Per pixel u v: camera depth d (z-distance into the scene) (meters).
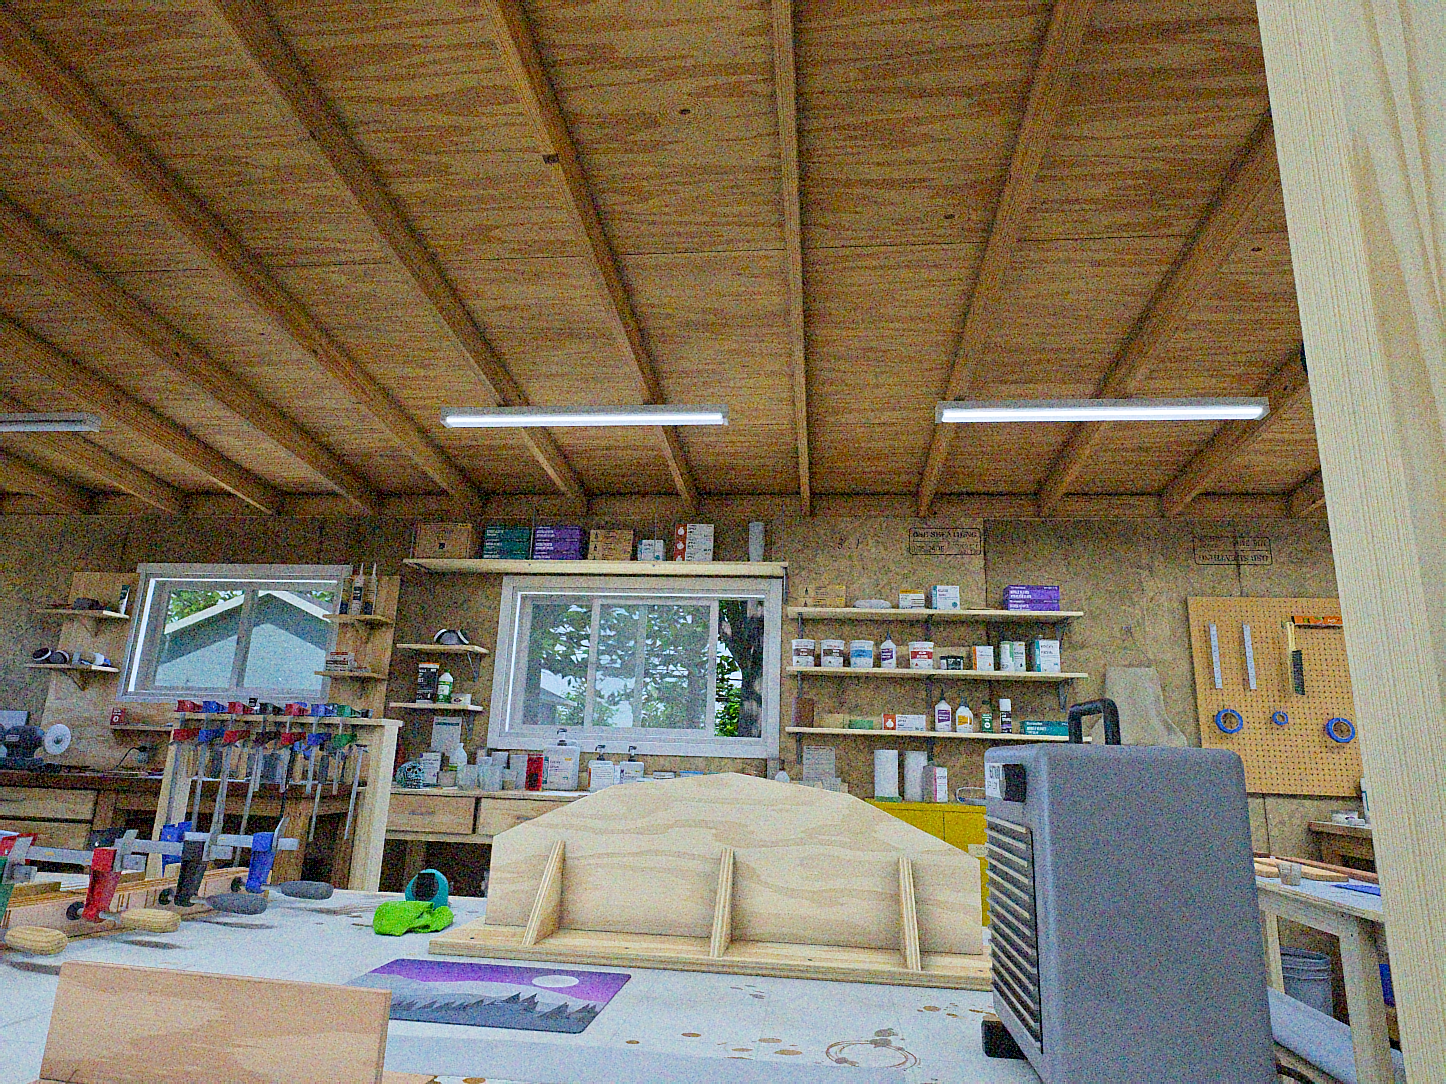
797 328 2.890
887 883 1.298
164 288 3.079
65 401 3.981
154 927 1.184
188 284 3.049
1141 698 4.085
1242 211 2.295
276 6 1.982
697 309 3.053
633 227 2.653
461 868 4.340
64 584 4.993
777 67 1.914
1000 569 4.392
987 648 4.131
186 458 4.235
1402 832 0.564
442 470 4.315
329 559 4.838
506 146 2.360
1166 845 0.705
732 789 1.358
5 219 2.650
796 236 2.448
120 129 2.332
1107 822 0.715
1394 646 0.574
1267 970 3.089
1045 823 0.723
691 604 4.603
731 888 1.306
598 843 1.361
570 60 2.086
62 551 5.048
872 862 1.308
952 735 4.002
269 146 2.400
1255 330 3.020
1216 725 4.046
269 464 4.590
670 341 3.260
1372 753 0.596
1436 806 0.533
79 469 4.783
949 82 2.096
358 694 4.582
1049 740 4.049
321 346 3.271
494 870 1.370
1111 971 0.688
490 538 4.566
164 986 0.702
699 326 3.155
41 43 2.096
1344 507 0.630
